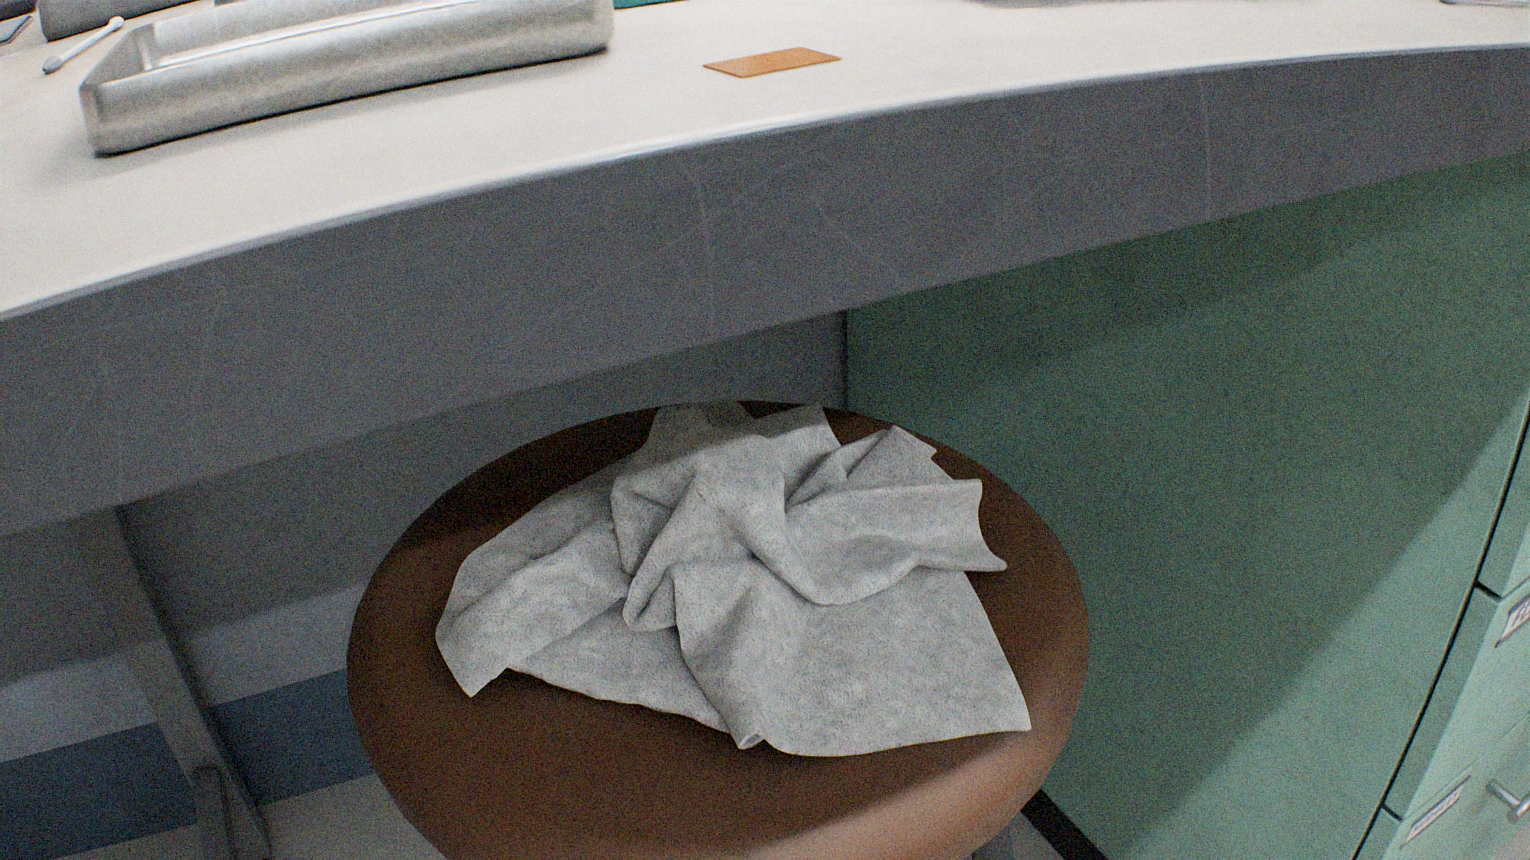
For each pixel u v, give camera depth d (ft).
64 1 1.063
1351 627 1.869
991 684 1.388
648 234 0.507
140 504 2.691
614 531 1.575
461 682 1.389
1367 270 1.666
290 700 3.165
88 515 2.363
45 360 0.398
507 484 1.823
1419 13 0.849
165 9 1.144
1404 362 1.640
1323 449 1.851
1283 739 2.094
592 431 1.961
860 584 1.505
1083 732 2.779
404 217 0.451
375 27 0.594
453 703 1.390
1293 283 1.824
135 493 0.441
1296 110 0.670
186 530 2.787
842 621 1.467
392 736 1.358
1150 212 0.645
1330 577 1.897
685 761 1.302
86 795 2.944
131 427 0.429
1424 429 1.631
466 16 0.613
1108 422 2.403
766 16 0.745
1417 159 0.758
